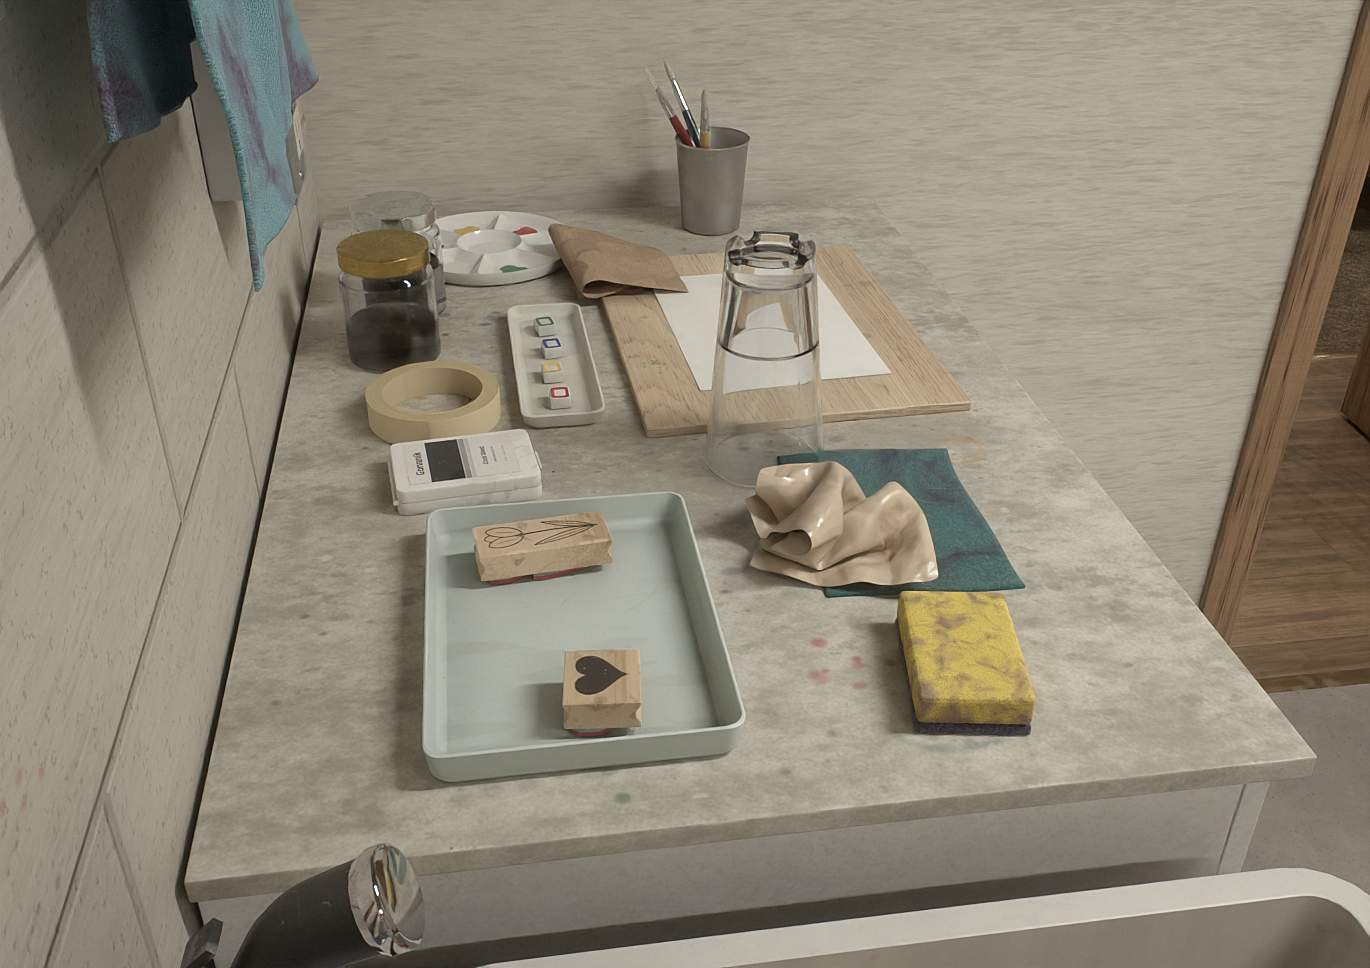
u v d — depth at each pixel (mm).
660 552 881
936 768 716
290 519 914
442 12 1325
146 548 643
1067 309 1623
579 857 679
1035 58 1448
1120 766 720
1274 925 706
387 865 492
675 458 991
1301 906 702
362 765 712
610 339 1163
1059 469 985
